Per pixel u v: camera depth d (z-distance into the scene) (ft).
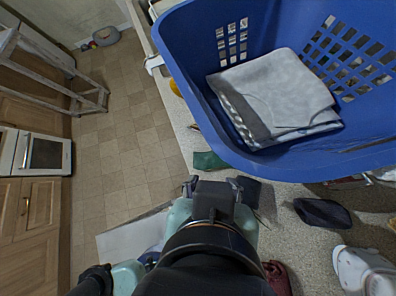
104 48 7.859
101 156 5.233
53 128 5.206
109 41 7.594
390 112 0.890
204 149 1.391
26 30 5.833
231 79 1.326
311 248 0.968
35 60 5.813
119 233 1.700
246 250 0.183
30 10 6.525
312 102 1.158
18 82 4.817
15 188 3.601
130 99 5.979
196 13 1.064
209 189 0.262
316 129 1.121
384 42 0.825
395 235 0.905
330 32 1.038
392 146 0.462
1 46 3.234
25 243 3.337
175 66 0.794
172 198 4.134
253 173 0.508
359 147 1.119
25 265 3.193
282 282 0.823
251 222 0.257
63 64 4.594
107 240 1.701
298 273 0.937
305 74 1.178
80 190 4.902
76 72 4.968
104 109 5.816
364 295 0.668
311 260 0.946
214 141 0.583
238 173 1.243
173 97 1.716
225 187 0.277
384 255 0.884
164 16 1.003
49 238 3.750
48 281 3.393
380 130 0.832
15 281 2.979
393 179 0.914
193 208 0.248
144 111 5.571
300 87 1.215
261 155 1.240
